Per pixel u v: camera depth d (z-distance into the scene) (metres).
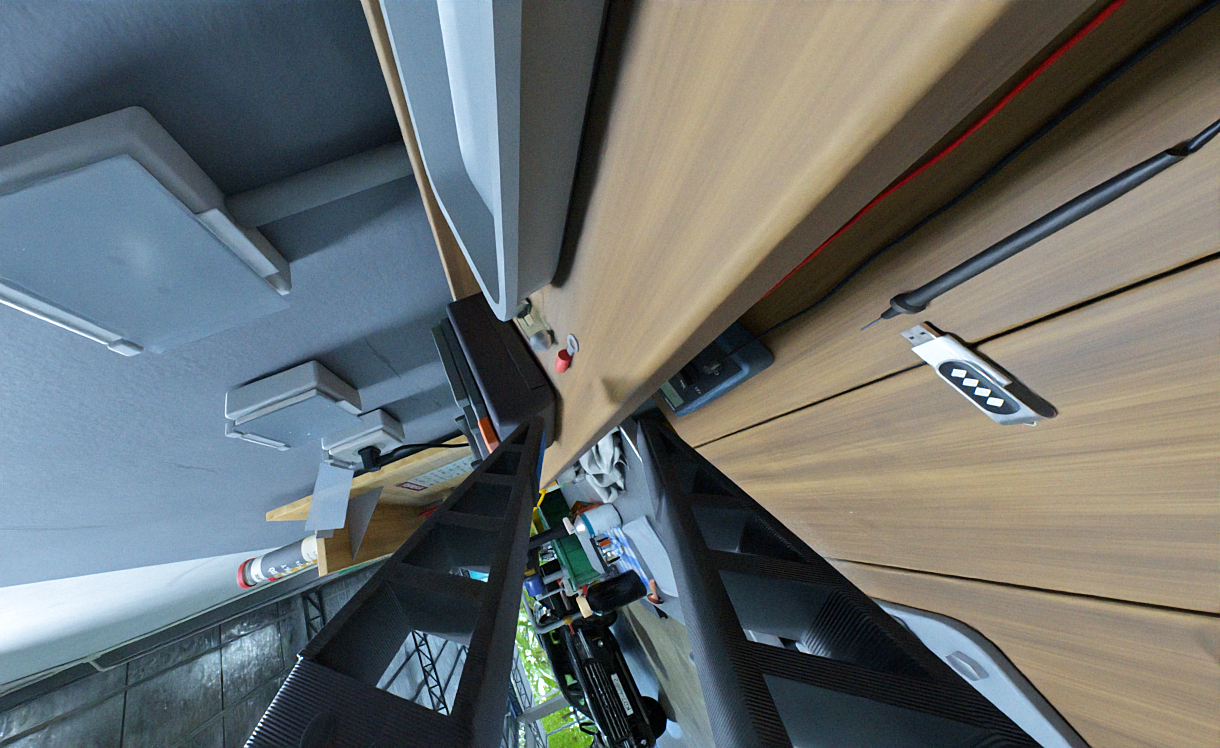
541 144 0.059
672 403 0.446
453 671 11.785
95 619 1.052
